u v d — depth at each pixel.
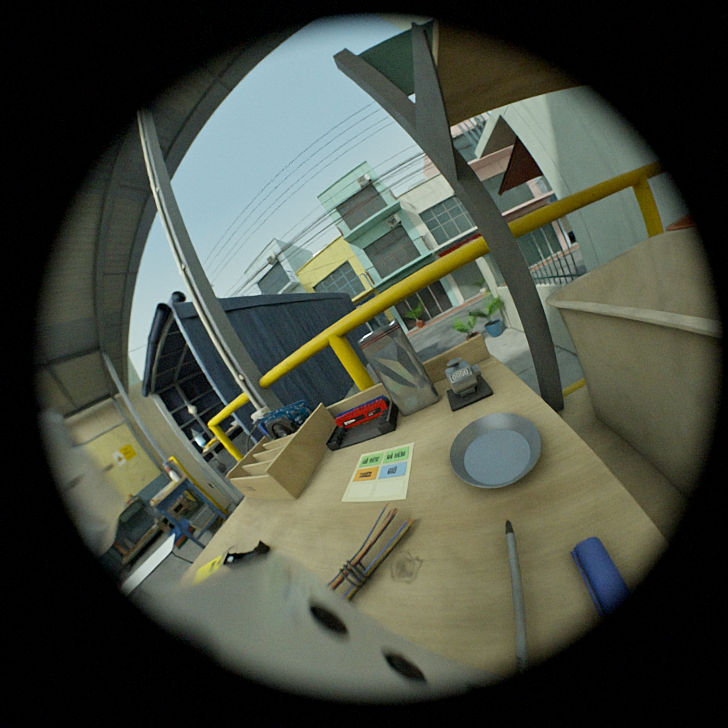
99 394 1.636
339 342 0.431
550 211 0.239
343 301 3.480
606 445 0.175
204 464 1.618
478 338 0.327
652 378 0.090
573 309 0.179
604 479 0.071
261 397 0.524
